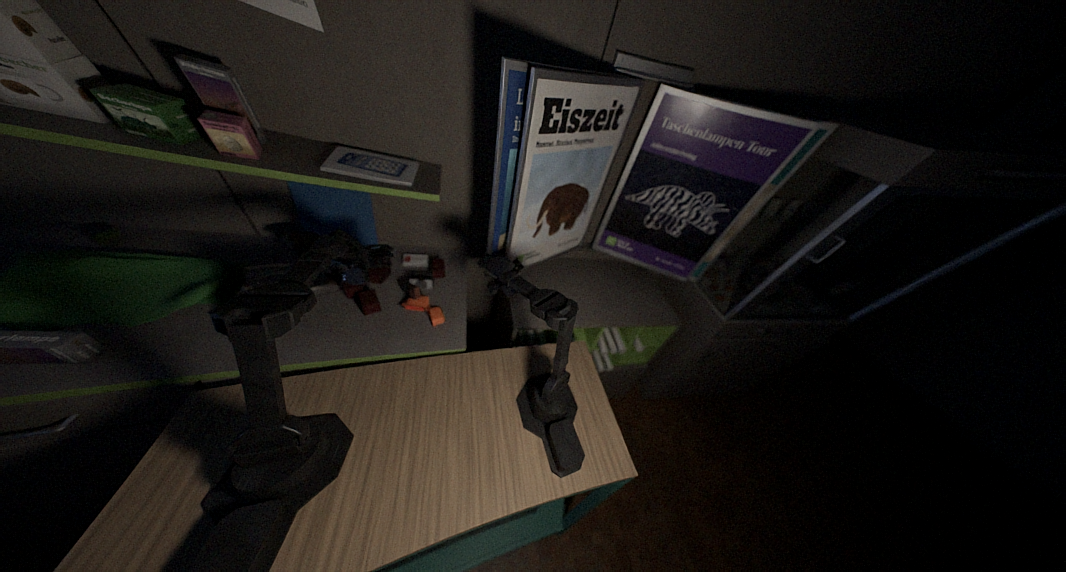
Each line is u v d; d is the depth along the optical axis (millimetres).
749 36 1148
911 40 1316
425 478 812
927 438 2589
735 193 1261
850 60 1303
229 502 733
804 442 2268
